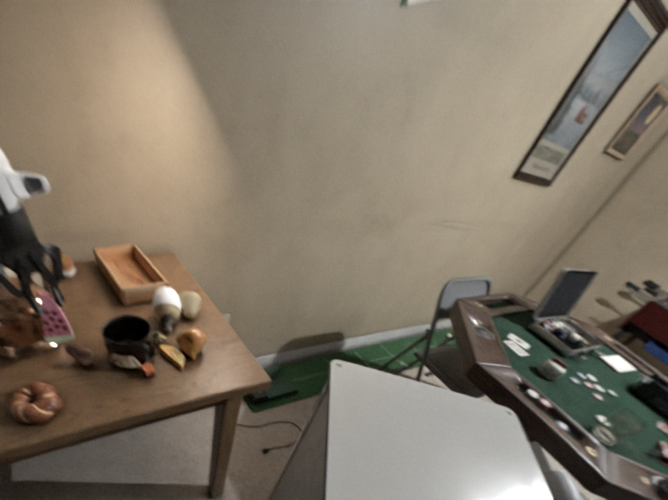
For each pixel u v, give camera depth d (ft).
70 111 2.286
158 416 2.172
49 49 1.943
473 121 3.746
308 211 3.974
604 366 3.550
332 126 3.203
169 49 2.212
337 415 1.725
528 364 3.200
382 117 3.309
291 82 2.721
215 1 2.067
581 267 7.634
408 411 1.832
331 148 3.404
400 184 4.173
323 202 3.951
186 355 2.476
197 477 4.649
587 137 4.722
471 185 4.683
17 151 2.341
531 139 4.335
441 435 1.752
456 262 6.258
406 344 7.630
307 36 2.455
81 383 2.158
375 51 2.726
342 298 5.698
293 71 2.650
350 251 4.845
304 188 3.690
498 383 2.844
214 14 2.130
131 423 2.102
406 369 6.996
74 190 2.753
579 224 7.055
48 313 1.868
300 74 2.690
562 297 3.603
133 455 4.720
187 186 3.150
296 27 2.375
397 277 5.865
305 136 3.190
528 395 2.766
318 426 2.107
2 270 1.543
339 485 1.456
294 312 5.462
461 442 1.743
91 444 4.733
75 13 1.848
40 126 2.280
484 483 1.588
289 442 5.275
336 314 6.008
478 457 1.693
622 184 6.317
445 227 5.262
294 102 2.876
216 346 2.593
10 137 2.250
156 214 3.250
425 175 4.202
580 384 3.157
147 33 2.084
